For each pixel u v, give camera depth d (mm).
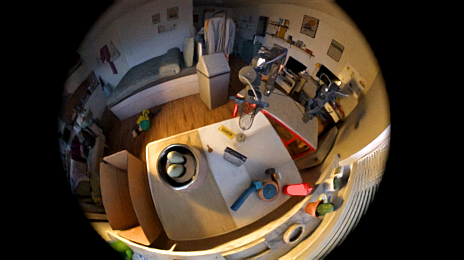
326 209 103
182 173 371
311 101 303
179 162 369
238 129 548
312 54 1081
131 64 1555
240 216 295
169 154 356
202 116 1484
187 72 1360
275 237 148
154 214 280
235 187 376
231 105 1648
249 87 344
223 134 525
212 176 400
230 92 1851
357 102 473
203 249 168
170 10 886
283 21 1056
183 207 302
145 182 379
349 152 235
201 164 363
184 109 1548
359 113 319
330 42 509
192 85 1575
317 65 1034
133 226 172
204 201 331
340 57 494
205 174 376
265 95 746
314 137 541
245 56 2728
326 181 234
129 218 199
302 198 315
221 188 372
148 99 1362
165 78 1265
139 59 1610
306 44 1066
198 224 260
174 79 1338
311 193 244
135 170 332
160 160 347
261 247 126
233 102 1693
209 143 492
